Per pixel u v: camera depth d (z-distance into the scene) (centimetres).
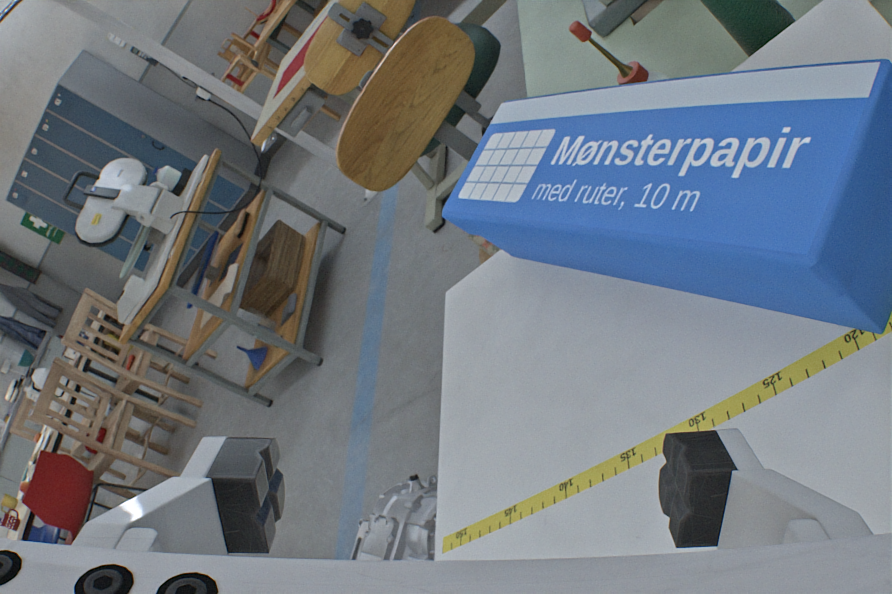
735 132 36.6
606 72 82.6
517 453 51.6
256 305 352.8
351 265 345.3
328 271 366.9
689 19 73.8
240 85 475.1
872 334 33.6
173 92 568.0
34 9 506.1
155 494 12.4
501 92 303.0
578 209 44.9
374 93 136.0
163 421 501.7
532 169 51.8
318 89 248.2
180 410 476.6
